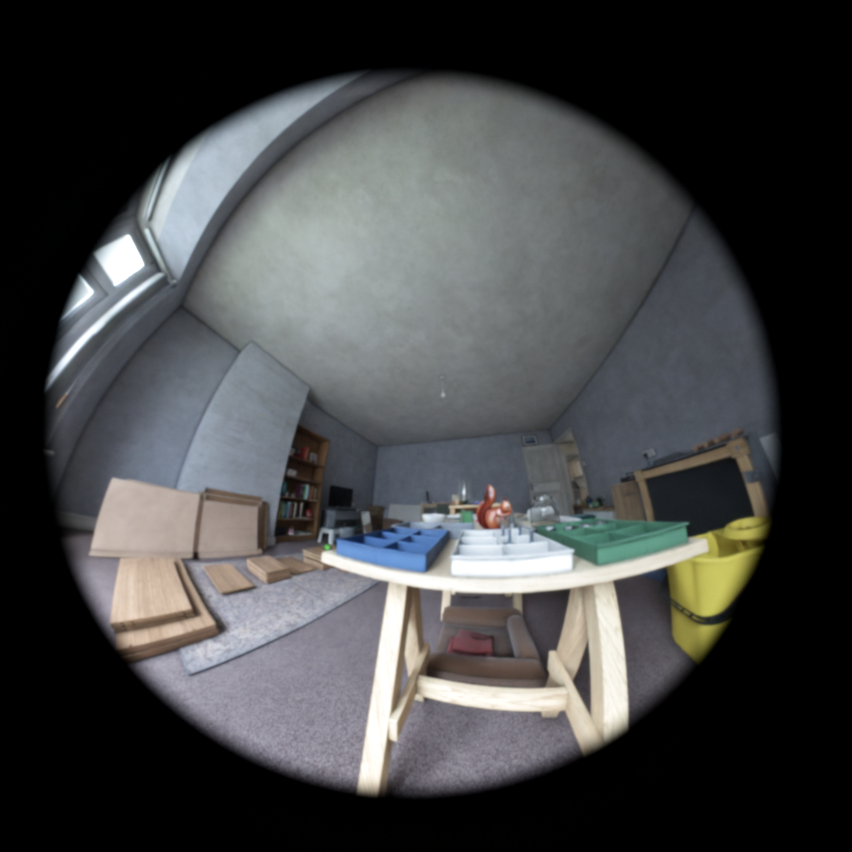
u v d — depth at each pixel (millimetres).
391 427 4041
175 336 961
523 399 2772
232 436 1420
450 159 424
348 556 240
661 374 888
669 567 262
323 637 504
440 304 1414
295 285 1149
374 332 1728
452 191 593
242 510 1325
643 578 539
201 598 430
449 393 2759
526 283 1105
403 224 804
